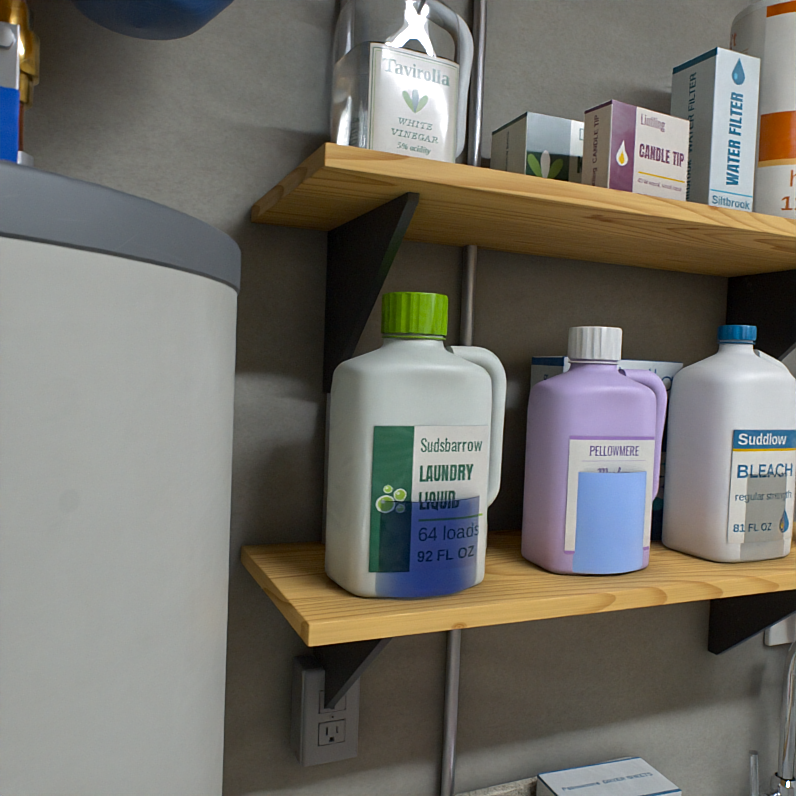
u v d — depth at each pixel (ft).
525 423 3.361
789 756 3.862
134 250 1.161
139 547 1.213
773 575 2.740
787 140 2.869
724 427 2.849
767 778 4.112
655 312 3.628
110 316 1.132
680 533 3.013
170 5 2.003
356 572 2.261
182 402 1.308
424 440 2.291
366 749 3.129
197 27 2.151
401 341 2.363
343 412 2.335
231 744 2.897
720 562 2.893
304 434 2.950
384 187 2.189
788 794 3.839
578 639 3.543
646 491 2.691
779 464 2.931
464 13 3.135
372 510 2.239
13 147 1.521
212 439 1.445
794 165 2.865
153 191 2.678
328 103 2.920
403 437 2.259
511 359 3.315
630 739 3.704
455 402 2.336
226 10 2.747
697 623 3.844
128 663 1.204
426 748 3.244
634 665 3.689
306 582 2.415
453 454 2.340
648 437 2.682
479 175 2.167
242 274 2.821
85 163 2.585
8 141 1.517
